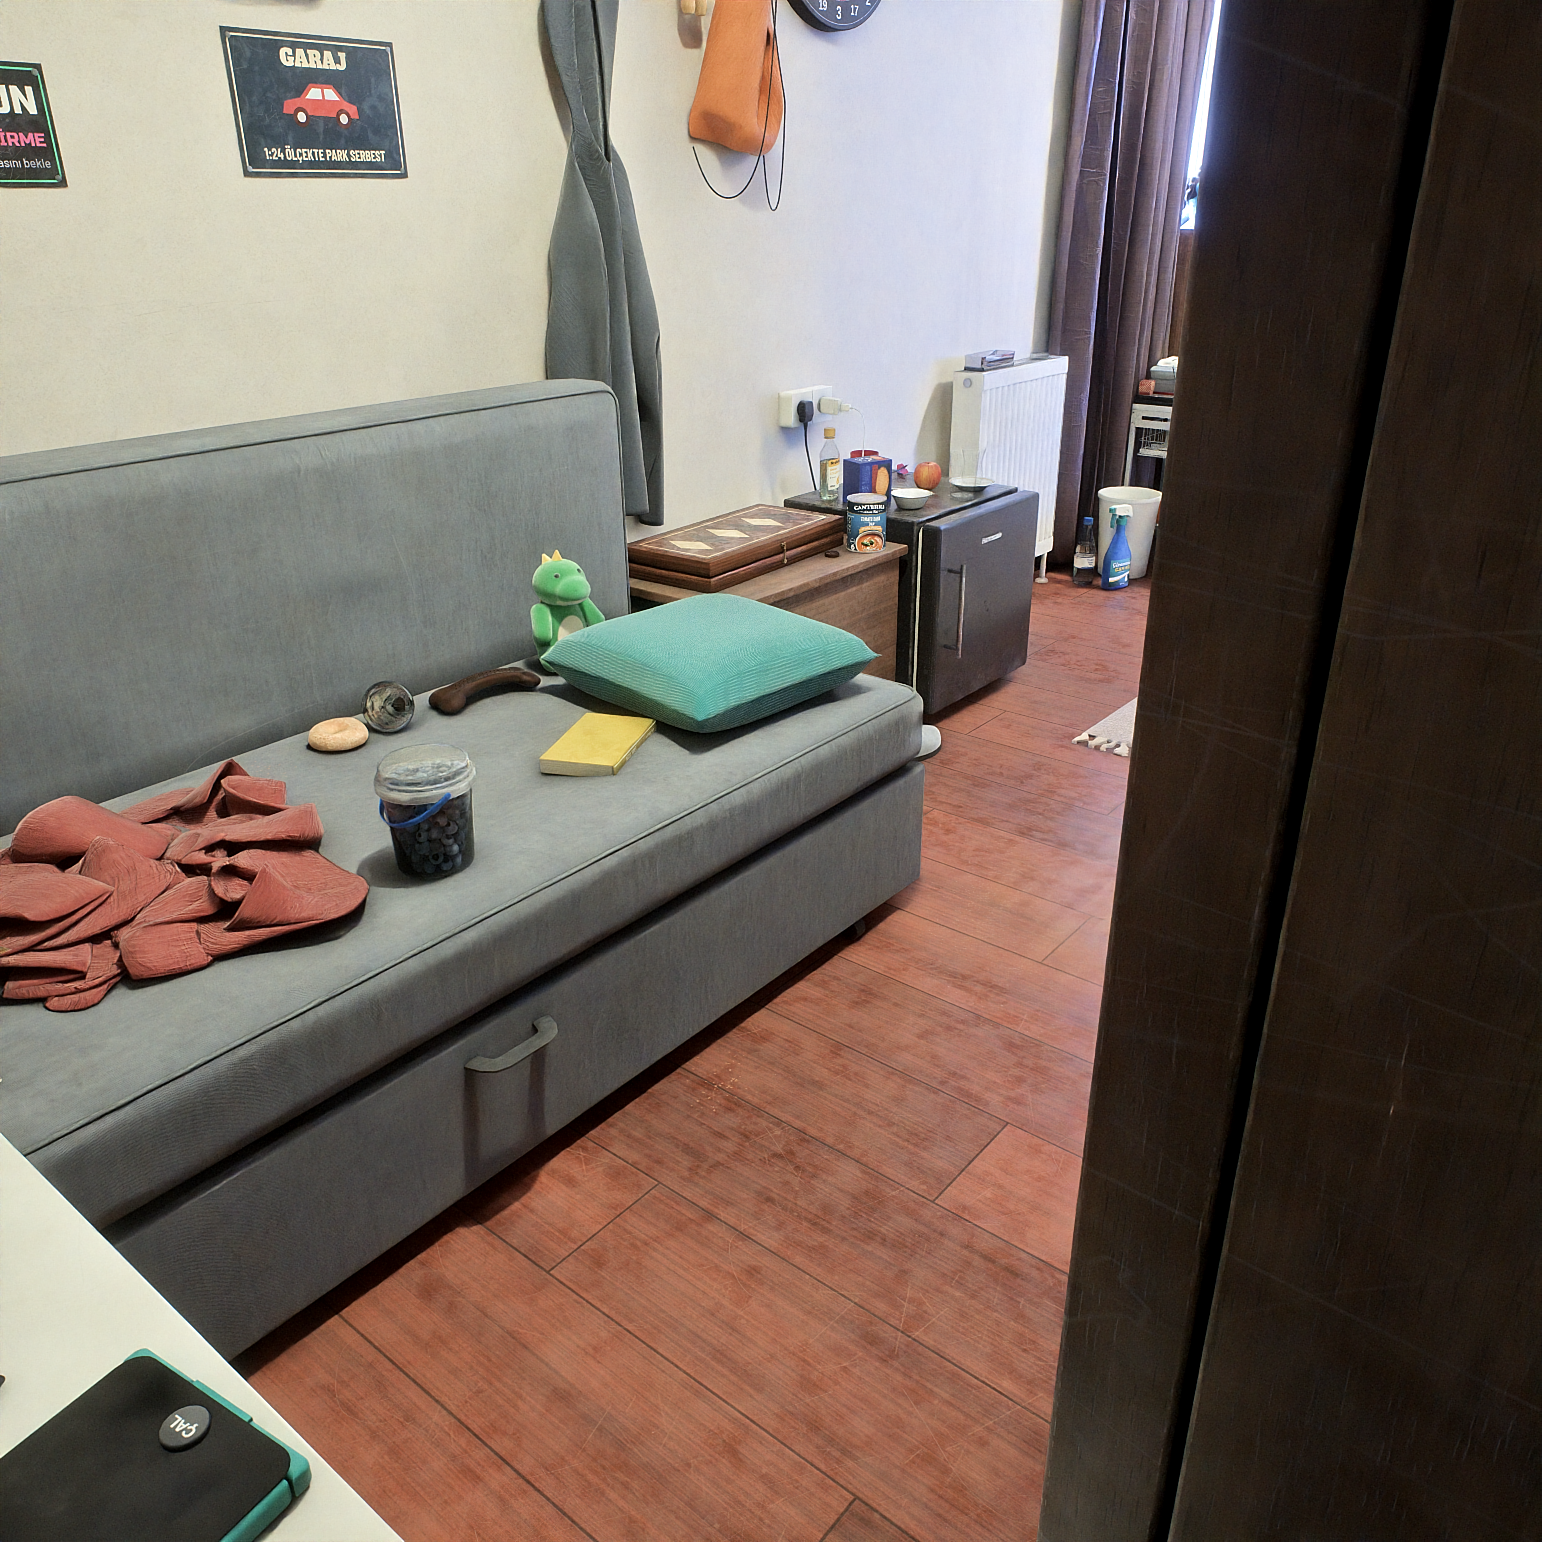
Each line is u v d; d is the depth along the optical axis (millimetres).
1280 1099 138
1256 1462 157
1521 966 117
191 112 1834
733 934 1849
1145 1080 152
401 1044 1391
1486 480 106
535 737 1911
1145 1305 164
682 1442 1285
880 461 2947
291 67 1926
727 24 2484
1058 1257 1505
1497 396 103
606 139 2376
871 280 3186
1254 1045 146
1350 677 118
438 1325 1422
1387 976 126
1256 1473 158
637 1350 1389
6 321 1719
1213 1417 160
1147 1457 173
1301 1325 146
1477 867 117
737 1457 1269
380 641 2051
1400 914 123
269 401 2038
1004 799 2654
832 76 2879
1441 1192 130
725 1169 1647
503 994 1502
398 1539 319
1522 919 116
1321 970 130
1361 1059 130
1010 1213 1571
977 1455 1269
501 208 2285
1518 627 108
